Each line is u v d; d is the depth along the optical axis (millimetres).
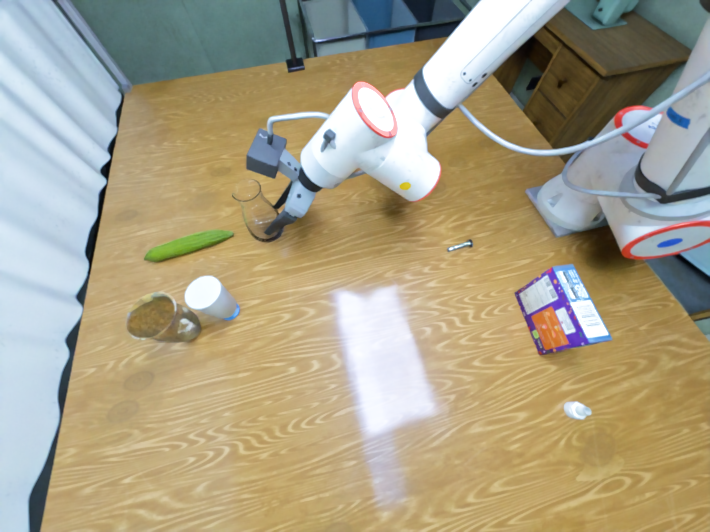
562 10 1299
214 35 1601
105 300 579
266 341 538
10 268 476
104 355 530
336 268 607
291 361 521
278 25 1639
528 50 1838
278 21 1623
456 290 582
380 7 1520
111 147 1326
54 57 659
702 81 235
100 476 445
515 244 630
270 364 519
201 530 415
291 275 601
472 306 566
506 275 596
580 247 625
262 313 564
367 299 575
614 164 486
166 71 1690
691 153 296
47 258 532
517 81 2058
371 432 469
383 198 693
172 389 502
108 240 645
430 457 453
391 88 894
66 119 654
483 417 477
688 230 409
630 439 461
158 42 1563
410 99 425
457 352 526
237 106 860
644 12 1272
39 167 563
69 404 492
